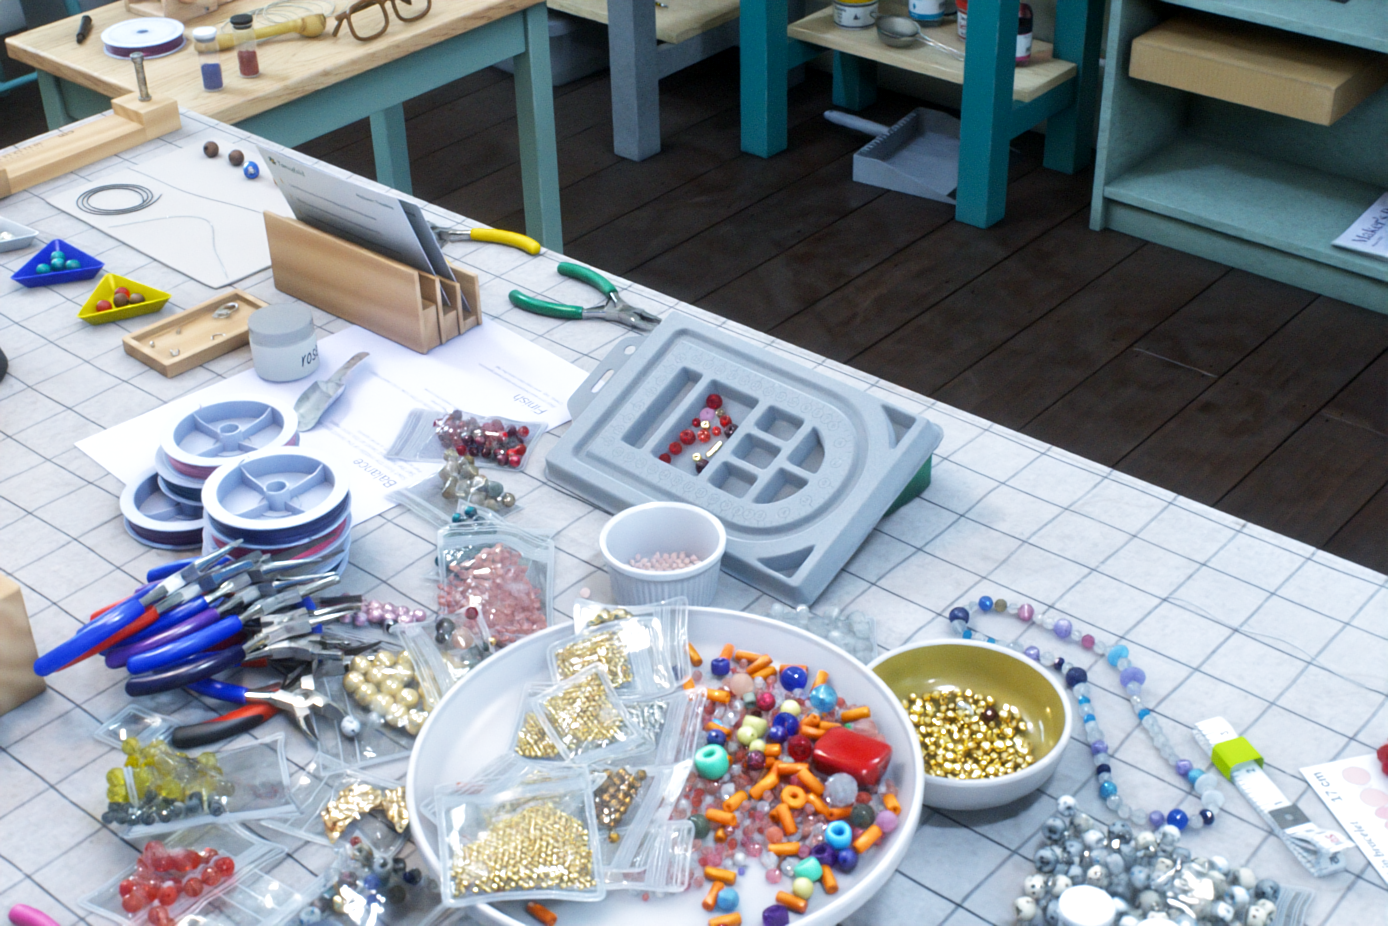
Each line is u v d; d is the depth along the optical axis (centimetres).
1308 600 110.2
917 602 110.9
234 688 102.9
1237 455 260.3
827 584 110.8
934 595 111.4
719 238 318.4
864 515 111.9
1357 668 105.0
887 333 290.5
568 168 343.0
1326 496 251.8
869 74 359.7
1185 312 293.8
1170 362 281.4
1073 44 323.8
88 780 99.9
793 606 110.6
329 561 112.6
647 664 99.0
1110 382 277.1
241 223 154.1
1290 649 106.6
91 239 152.9
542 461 124.3
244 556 106.4
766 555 111.6
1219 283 301.3
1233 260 305.1
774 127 342.7
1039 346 286.1
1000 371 280.3
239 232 152.7
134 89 192.9
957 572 113.2
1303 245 293.8
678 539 113.4
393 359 135.6
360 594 110.2
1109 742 100.5
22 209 157.8
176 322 139.3
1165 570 112.9
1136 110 312.5
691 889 85.8
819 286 303.6
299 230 139.4
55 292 145.5
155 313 142.3
